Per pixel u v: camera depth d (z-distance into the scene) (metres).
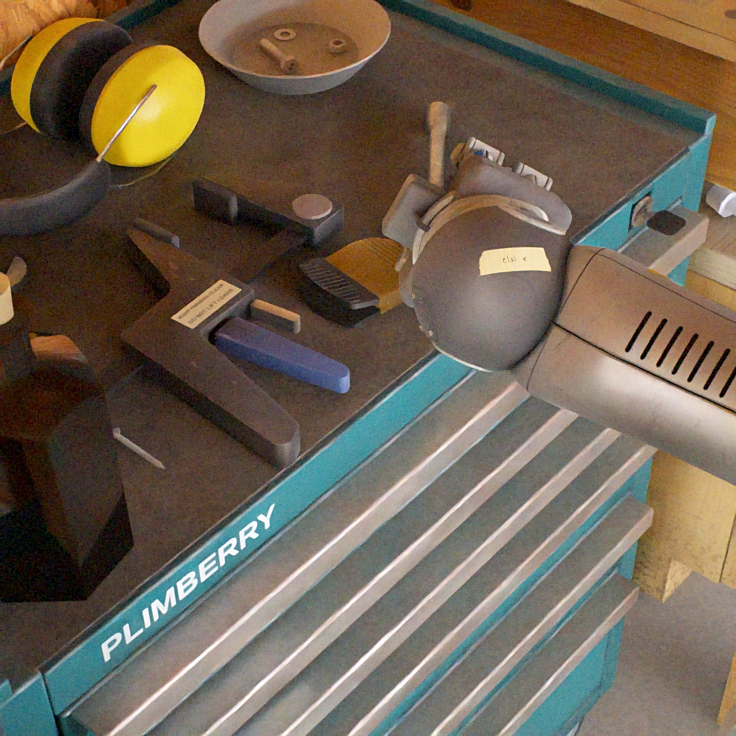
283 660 0.914
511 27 1.323
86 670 0.797
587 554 1.302
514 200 0.675
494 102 1.137
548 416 1.061
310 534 0.890
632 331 0.604
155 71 1.034
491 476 1.023
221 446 0.880
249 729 0.964
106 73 1.034
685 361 0.598
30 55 1.062
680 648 1.798
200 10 1.241
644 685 1.760
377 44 1.145
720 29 1.147
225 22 1.184
